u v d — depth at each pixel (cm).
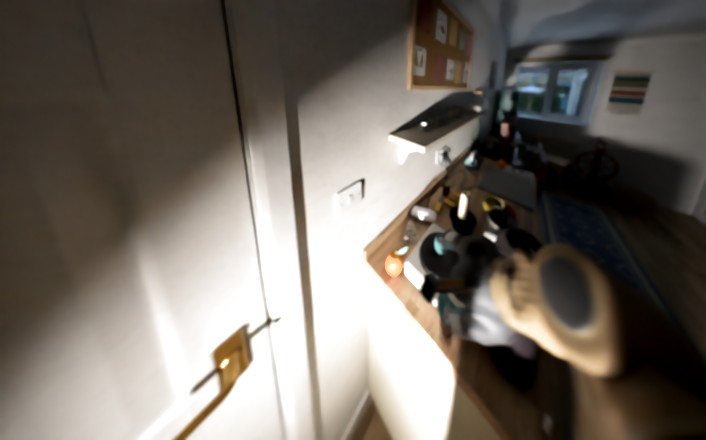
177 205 24.5
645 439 7.5
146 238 22.8
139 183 21.8
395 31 57.0
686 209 207.2
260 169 30.9
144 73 21.0
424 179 92.1
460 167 127.8
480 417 36.3
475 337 18.4
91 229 20.0
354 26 44.0
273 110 31.1
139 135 21.3
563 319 11.6
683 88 199.6
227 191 28.7
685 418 7.2
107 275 21.2
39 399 18.7
